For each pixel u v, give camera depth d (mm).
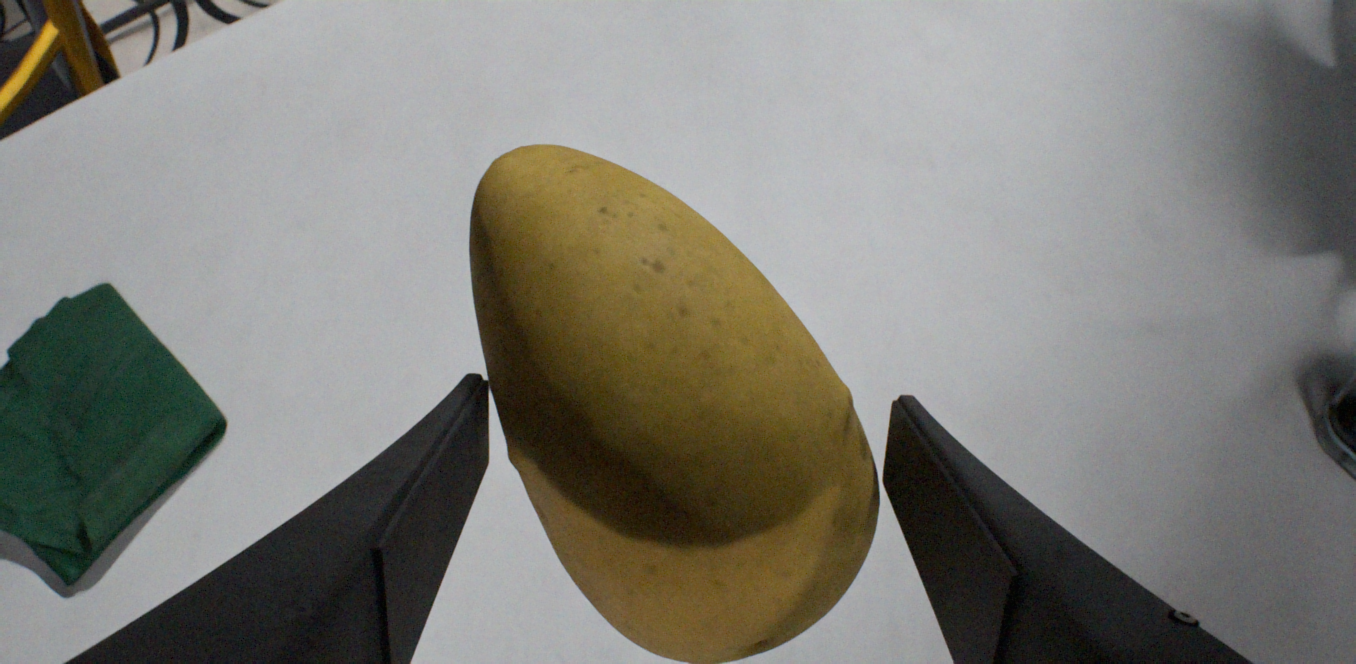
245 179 699
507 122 720
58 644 506
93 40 1464
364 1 808
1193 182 675
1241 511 536
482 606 521
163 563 535
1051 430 571
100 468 554
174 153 717
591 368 158
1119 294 623
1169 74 738
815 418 168
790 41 761
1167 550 526
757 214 666
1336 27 774
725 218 664
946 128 706
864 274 636
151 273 653
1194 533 530
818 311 621
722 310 164
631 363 157
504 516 550
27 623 512
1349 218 655
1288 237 646
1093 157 689
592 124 716
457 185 687
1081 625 102
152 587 526
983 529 129
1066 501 545
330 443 577
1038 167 684
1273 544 523
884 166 687
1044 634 107
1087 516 540
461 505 162
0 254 668
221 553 538
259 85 755
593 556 168
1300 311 611
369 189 688
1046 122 709
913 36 763
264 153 712
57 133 738
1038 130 704
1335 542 521
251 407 592
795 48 756
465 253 654
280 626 92
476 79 747
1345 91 729
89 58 1113
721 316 163
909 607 515
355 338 619
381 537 116
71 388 580
